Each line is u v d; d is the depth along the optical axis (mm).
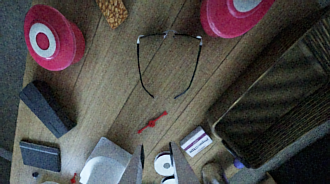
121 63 379
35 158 571
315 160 1053
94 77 405
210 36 325
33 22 260
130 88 415
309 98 360
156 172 576
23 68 1037
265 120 414
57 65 316
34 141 544
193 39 332
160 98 424
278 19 301
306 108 357
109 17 313
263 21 304
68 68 395
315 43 300
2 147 1480
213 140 479
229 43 329
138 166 194
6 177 1340
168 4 302
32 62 390
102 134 507
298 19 300
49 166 588
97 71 395
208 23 270
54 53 286
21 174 648
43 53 286
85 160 574
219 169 488
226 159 513
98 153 485
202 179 573
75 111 468
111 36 344
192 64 363
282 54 261
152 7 307
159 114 451
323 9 241
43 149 544
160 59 365
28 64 394
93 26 335
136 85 409
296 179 1105
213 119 364
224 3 236
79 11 321
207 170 505
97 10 318
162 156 507
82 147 543
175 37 323
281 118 399
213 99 407
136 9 311
